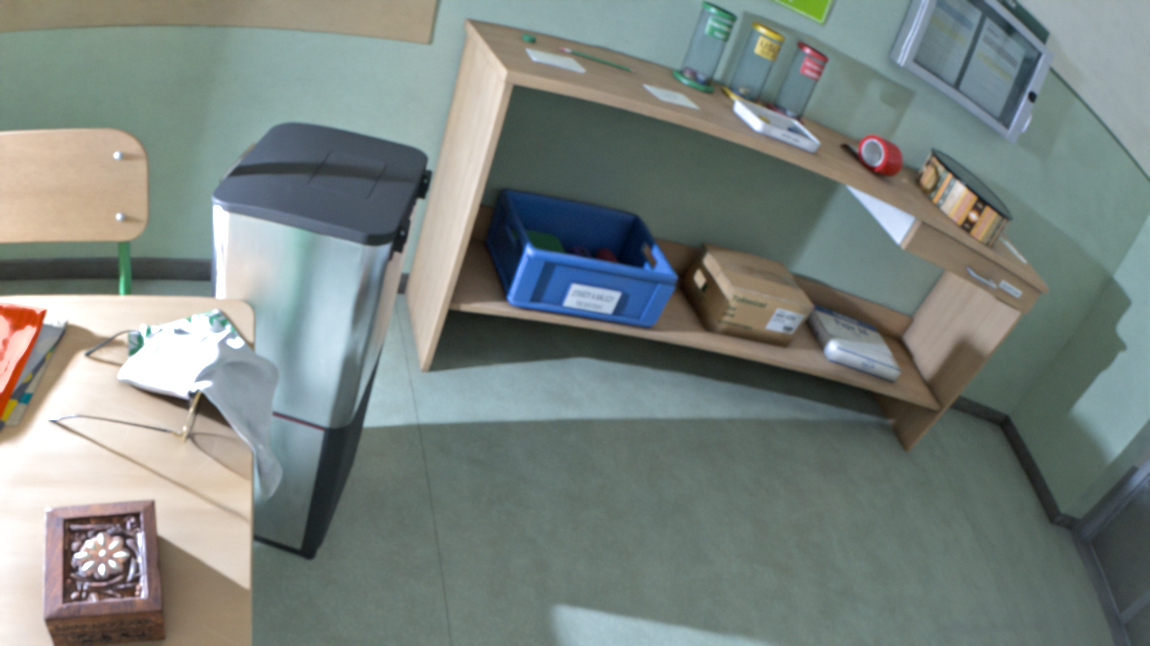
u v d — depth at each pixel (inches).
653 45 47.19
